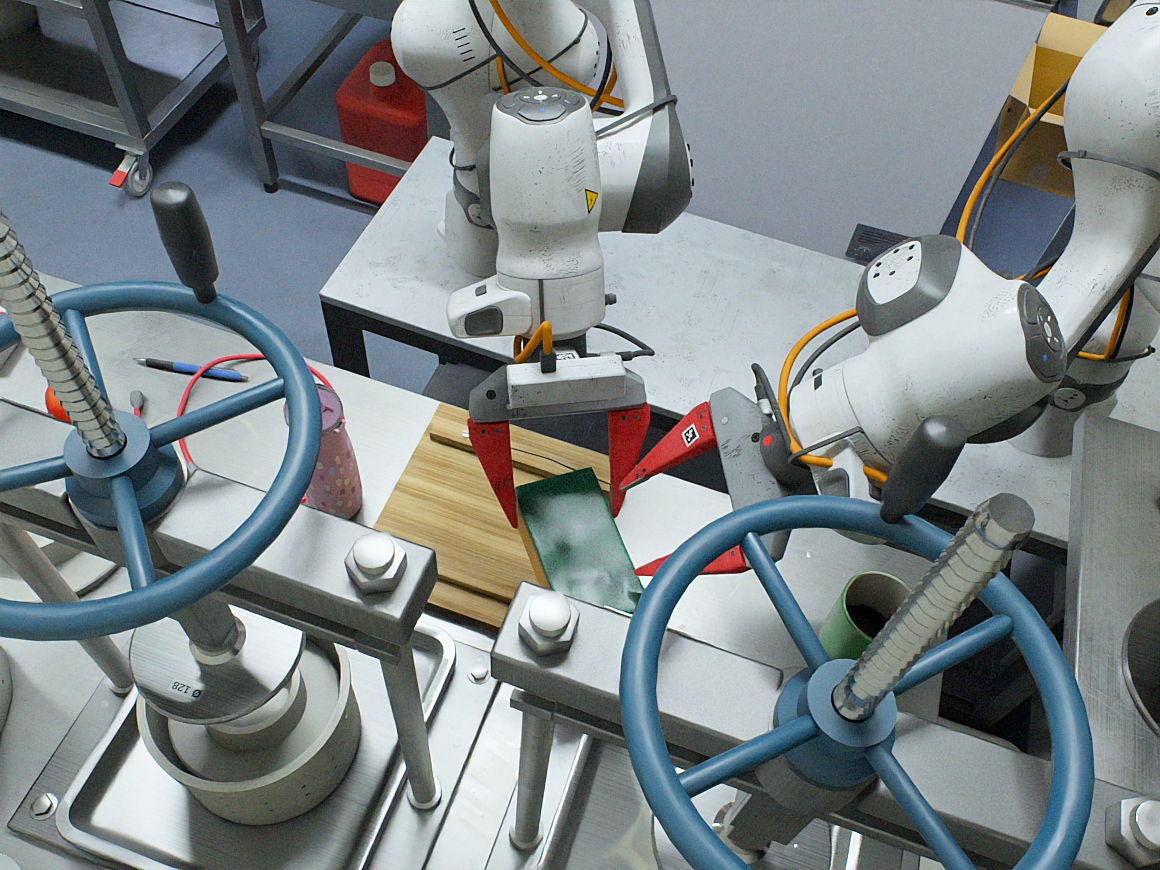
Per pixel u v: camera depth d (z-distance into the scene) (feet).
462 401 6.463
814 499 1.716
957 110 6.978
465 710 3.100
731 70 7.250
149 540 1.809
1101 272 2.476
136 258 7.936
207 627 2.235
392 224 4.877
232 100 9.164
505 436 2.776
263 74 9.421
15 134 8.671
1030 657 1.598
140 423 1.745
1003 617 1.631
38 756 2.960
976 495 4.202
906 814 1.472
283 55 9.614
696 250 4.935
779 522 1.697
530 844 2.854
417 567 1.766
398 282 4.656
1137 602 3.028
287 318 7.694
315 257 8.093
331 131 9.017
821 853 2.220
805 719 1.534
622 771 3.022
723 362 4.523
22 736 2.990
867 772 1.568
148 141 8.007
